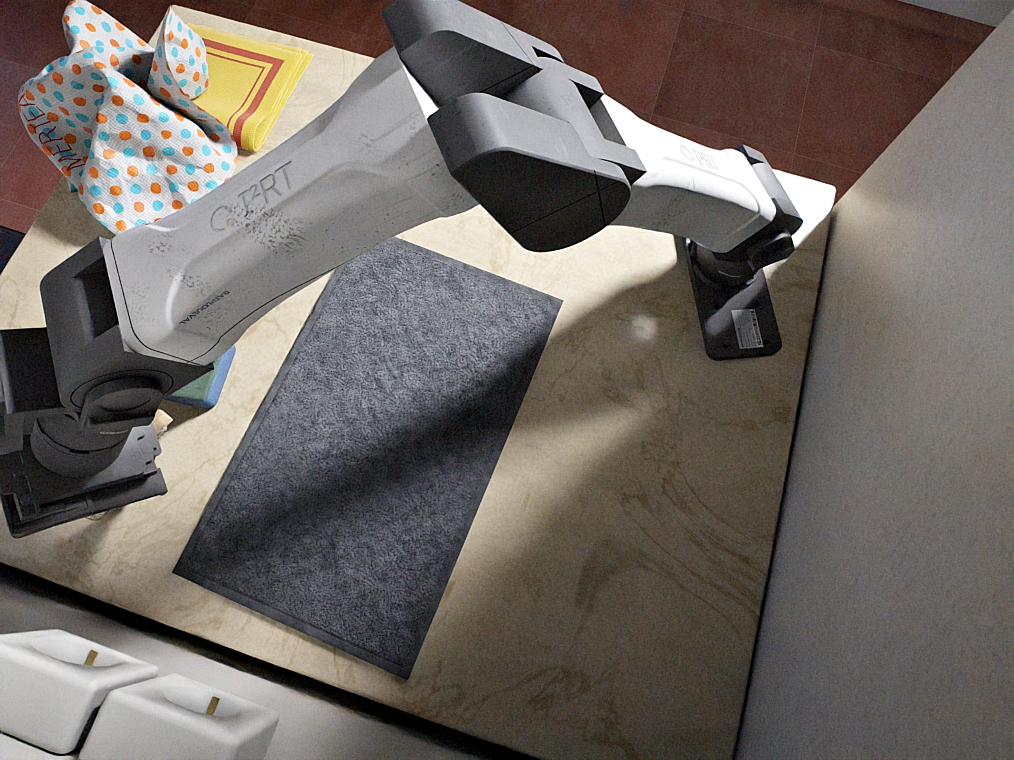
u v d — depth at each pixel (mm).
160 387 346
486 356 609
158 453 490
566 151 290
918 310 450
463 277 634
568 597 546
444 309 623
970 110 461
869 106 1832
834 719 399
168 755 283
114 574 544
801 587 496
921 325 441
